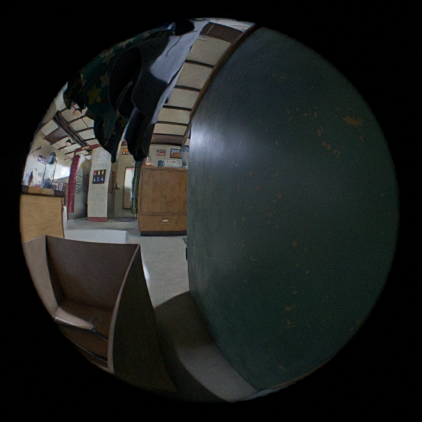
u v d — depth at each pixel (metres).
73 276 0.184
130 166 3.534
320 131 0.051
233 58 0.121
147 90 0.115
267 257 0.114
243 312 0.137
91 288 0.221
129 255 0.300
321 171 0.060
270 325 0.086
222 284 0.205
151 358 0.071
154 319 0.268
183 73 1.971
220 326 0.199
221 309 0.202
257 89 0.102
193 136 0.443
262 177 0.123
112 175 2.828
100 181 2.171
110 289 0.260
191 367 0.110
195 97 3.257
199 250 0.340
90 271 0.230
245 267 0.148
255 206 0.136
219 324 0.205
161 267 0.723
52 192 0.204
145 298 0.242
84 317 0.118
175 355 0.149
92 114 0.093
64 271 0.160
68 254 0.186
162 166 1.566
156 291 0.466
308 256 0.070
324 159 0.056
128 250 0.299
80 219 2.142
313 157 0.065
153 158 3.843
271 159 0.109
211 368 0.110
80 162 2.074
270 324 0.086
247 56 0.082
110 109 0.122
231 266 0.180
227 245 0.195
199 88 2.784
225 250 0.200
